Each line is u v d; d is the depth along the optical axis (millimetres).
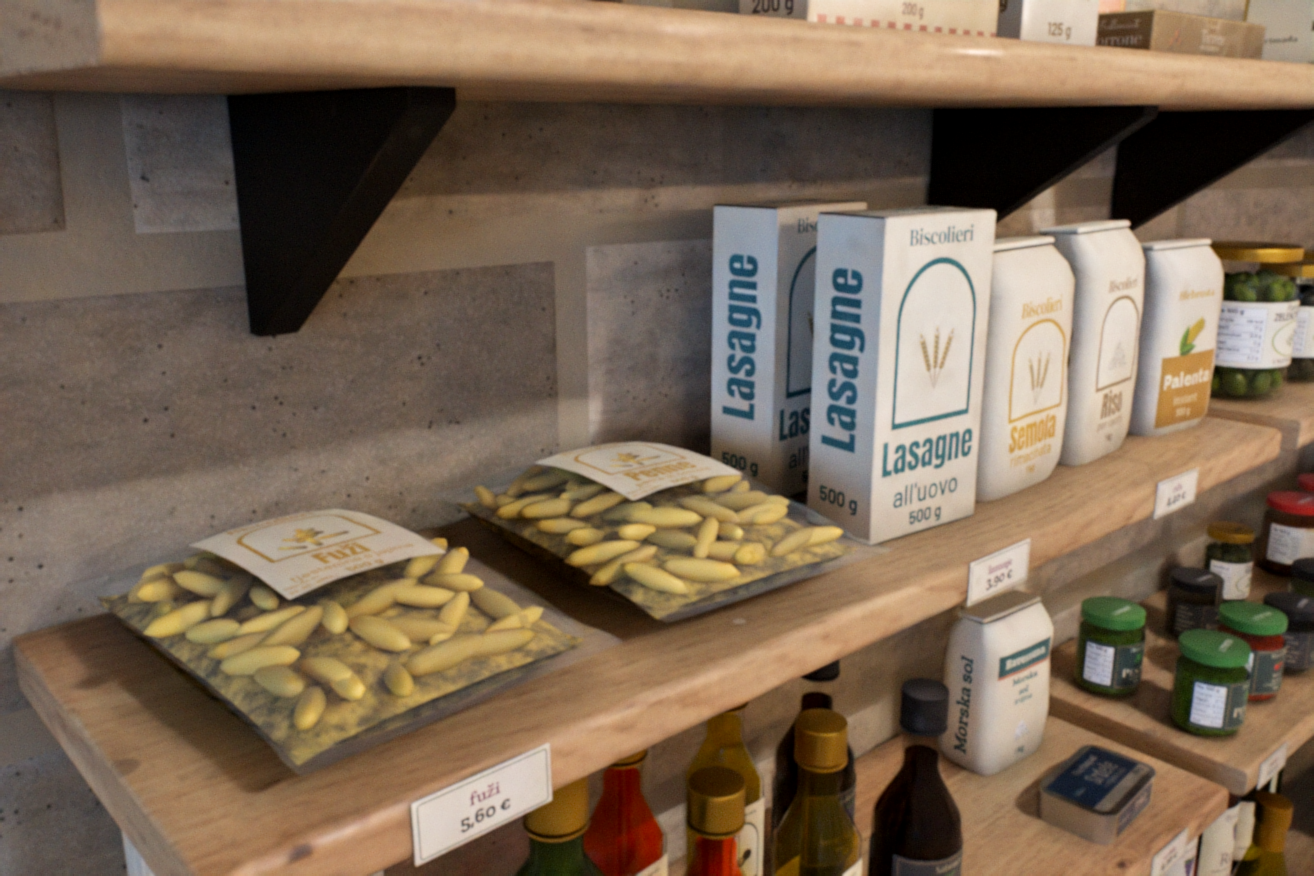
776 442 732
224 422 598
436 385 680
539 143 696
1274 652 1138
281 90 491
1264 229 1438
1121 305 814
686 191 784
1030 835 942
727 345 740
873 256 626
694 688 506
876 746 1083
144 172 550
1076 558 1282
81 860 594
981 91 566
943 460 687
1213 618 1274
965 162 927
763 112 818
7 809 565
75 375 545
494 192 682
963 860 910
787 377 727
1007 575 670
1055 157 868
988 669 998
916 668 1105
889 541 672
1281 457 1645
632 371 783
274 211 544
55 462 547
